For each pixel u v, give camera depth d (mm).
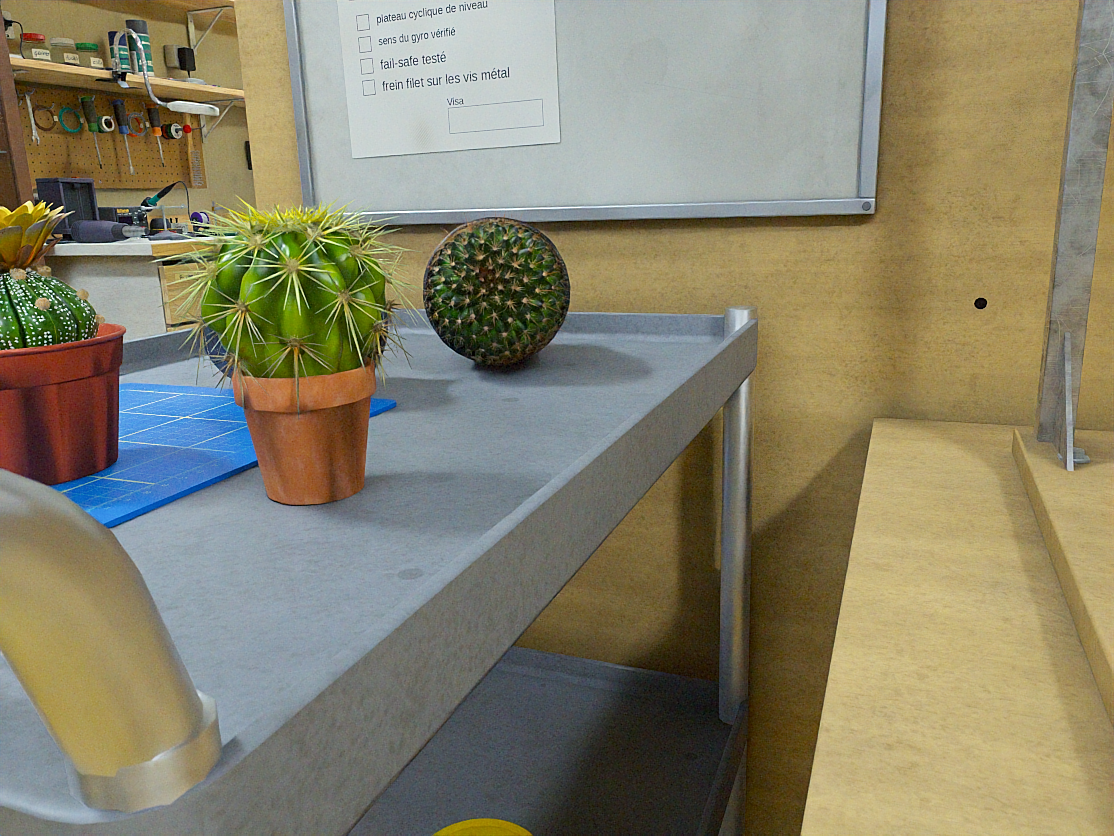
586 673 826
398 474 390
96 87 2706
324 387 337
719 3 671
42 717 141
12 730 206
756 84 674
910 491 524
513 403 518
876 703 310
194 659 236
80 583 129
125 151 2843
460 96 767
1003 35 616
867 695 315
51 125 2597
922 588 397
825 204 672
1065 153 520
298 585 279
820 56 653
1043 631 356
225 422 484
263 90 853
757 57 670
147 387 587
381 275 350
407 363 658
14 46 2515
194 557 305
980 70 626
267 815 166
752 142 685
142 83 2649
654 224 739
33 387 364
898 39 640
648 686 804
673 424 444
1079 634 348
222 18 3204
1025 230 638
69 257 2304
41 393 366
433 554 300
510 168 765
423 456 416
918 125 648
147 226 2722
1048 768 273
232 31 3297
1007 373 664
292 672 227
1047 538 433
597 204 743
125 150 2843
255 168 878
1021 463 540
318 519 337
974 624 363
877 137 648
